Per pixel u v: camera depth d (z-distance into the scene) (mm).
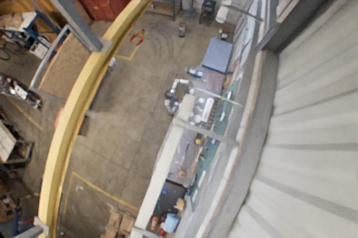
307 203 402
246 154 978
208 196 1068
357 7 278
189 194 1733
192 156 2464
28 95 3237
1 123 2474
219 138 1067
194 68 2806
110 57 1066
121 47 3904
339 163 335
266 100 1067
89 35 737
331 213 270
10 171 2566
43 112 3436
